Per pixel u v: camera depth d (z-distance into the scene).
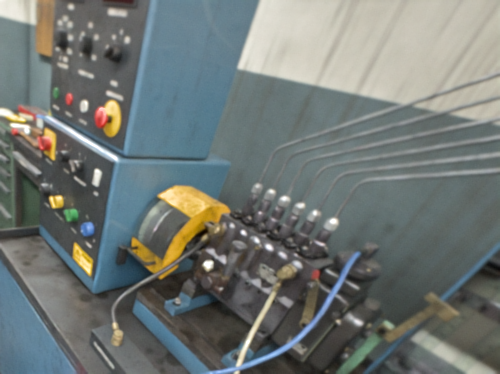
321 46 0.989
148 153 0.766
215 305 0.916
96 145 0.789
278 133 1.150
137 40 0.617
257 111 1.191
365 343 0.538
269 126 1.169
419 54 0.828
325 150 1.046
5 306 1.157
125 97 0.680
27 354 1.070
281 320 0.681
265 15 1.094
